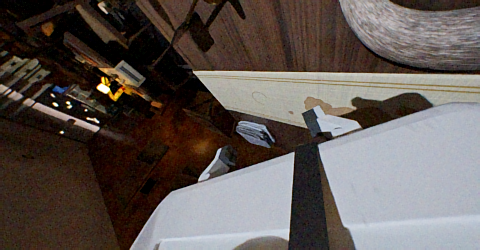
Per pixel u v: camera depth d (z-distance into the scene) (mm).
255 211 65
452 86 184
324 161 63
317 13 189
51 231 1368
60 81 2892
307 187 55
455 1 130
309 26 208
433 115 51
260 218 62
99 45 2856
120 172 2332
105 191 2240
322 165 62
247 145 1547
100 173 2593
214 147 1735
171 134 2262
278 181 69
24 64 2781
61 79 2899
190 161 1788
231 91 515
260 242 57
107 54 2976
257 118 619
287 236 53
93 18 1287
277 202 62
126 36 2327
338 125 81
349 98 283
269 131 668
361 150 57
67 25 2502
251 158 1447
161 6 321
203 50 386
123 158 2516
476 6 127
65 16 1391
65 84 2851
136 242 95
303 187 56
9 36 2195
